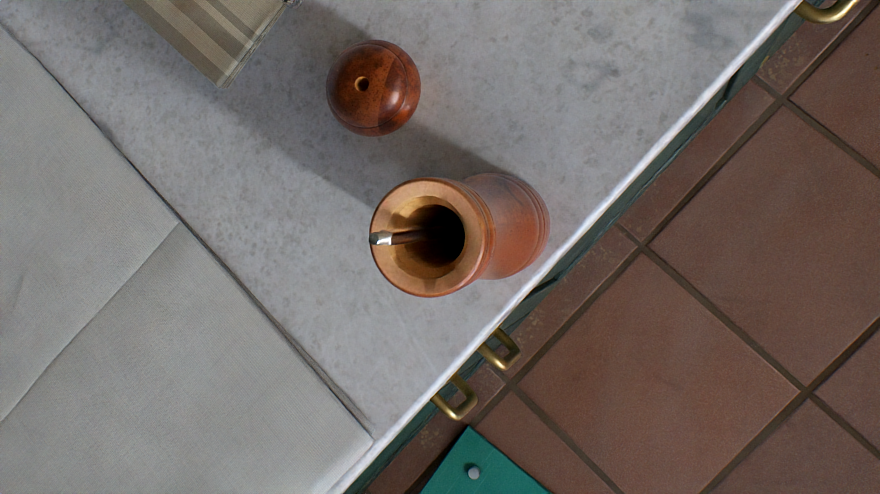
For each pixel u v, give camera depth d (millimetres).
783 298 1366
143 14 678
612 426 1430
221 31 657
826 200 1359
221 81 654
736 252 1392
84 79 697
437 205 442
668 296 1418
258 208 643
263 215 641
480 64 600
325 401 610
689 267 1411
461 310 592
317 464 606
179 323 648
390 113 575
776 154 1385
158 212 662
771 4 547
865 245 1338
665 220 1429
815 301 1353
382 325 608
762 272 1378
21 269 695
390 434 601
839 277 1345
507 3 597
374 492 1541
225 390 632
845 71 1364
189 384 642
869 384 1323
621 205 1213
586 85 577
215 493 628
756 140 1395
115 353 663
